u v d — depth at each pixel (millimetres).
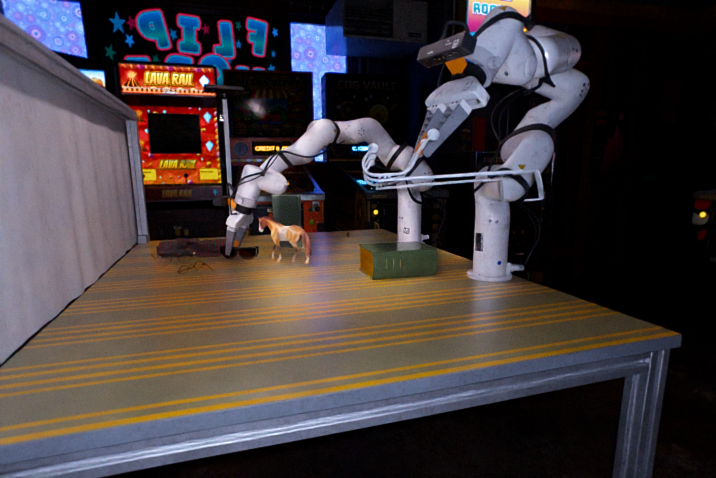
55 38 3492
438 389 655
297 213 1694
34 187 874
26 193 837
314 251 1652
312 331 834
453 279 1215
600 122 3889
